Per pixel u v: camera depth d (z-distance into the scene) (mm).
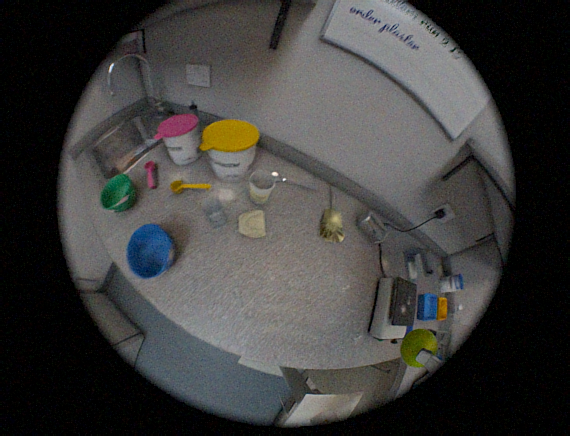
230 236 285
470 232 286
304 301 250
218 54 236
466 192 221
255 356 152
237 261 260
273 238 315
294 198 400
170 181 298
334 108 291
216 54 236
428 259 462
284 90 297
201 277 216
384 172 365
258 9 121
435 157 237
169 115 447
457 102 105
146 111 409
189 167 343
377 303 263
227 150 259
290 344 184
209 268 232
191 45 204
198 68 271
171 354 356
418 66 113
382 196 438
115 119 290
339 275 307
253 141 294
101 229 145
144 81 326
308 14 120
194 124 278
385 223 469
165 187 285
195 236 256
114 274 463
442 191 285
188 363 367
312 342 194
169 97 400
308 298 256
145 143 502
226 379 380
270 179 331
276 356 161
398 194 396
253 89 316
